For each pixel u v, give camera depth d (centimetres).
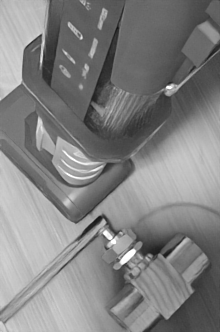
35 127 43.8
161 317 43.5
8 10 50.1
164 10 16.0
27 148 44.5
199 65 18.0
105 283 46.2
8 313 43.4
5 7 50.2
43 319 45.5
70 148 35.1
